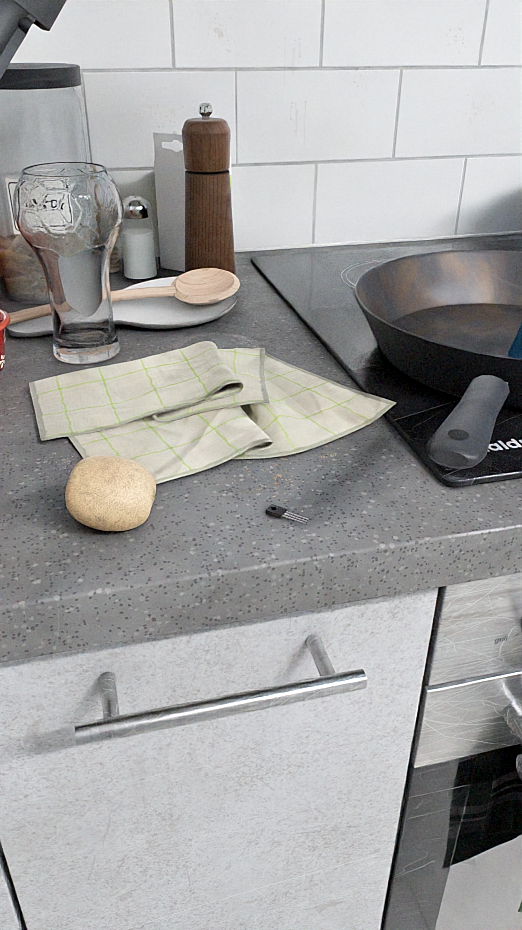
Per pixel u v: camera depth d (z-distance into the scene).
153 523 0.429
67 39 0.770
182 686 0.459
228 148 0.722
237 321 0.713
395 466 0.485
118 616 0.389
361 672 0.436
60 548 0.408
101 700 0.423
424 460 0.486
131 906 0.568
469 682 0.531
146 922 0.584
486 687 0.538
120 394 0.564
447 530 0.425
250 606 0.409
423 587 0.435
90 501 0.397
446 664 0.513
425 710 0.534
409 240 0.973
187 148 0.715
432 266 0.717
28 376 0.602
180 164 0.785
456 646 0.505
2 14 0.313
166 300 0.733
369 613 0.467
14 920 0.540
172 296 0.738
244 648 0.455
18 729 0.443
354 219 0.945
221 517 0.434
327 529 0.425
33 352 0.645
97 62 0.787
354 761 0.544
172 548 0.409
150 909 0.576
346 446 0.507
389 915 0.679
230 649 0.453
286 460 0.491
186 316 0.710
